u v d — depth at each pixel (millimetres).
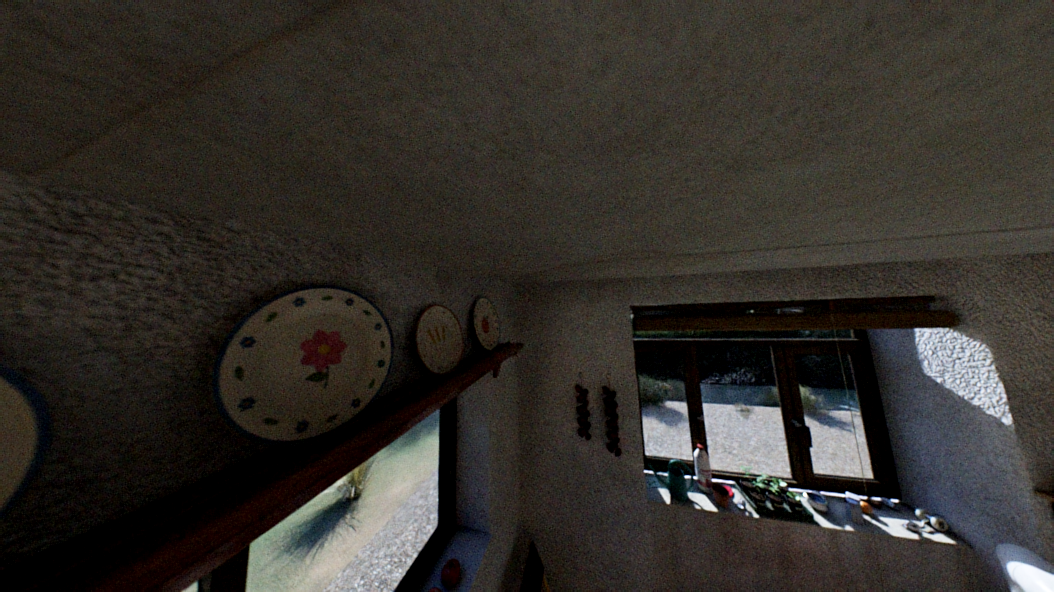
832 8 93
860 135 182
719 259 787
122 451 219
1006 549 711
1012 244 701
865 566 1075
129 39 99
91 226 212
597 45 106
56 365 192
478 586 837
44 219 191
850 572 1085
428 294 687
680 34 102
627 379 1267
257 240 329
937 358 1074
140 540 188
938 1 90
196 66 113
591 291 1384
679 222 385
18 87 116
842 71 120
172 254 258
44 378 187
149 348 238
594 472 1247
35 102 125
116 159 168
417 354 625
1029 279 906
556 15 94
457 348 746
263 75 113
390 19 93
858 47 108
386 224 347
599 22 97
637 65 116
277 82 117
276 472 274
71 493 193
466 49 106
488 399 1032
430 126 151
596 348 1333
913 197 308
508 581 1097
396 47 104
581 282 1408
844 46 108
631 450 1215
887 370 1273
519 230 399
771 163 219
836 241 567
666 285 1279
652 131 172
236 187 215
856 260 945
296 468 281
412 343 611
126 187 205
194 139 153
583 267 820
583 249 564
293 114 137
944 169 236
